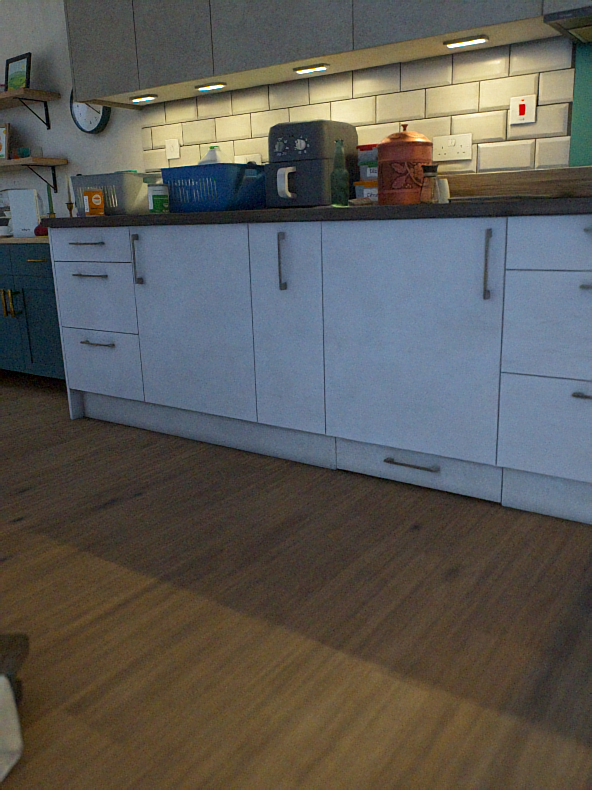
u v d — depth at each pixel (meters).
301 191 2.500
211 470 2.501
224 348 2.549
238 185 2.550
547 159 2.315
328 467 2.479
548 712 1.250
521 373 1.929
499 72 2.340
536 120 2.307
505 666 1.380
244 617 1.577
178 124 3.199
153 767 1.154
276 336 2.397
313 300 2.274
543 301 1.849
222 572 1.780
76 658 1.448
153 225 2.620
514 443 1.987
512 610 1.571
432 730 1.216
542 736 1.194
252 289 2.410
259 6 2.379
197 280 2.549
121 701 1.314
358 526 2.017
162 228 2.591
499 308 1.922
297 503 2.191
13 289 3.540
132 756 1.179
